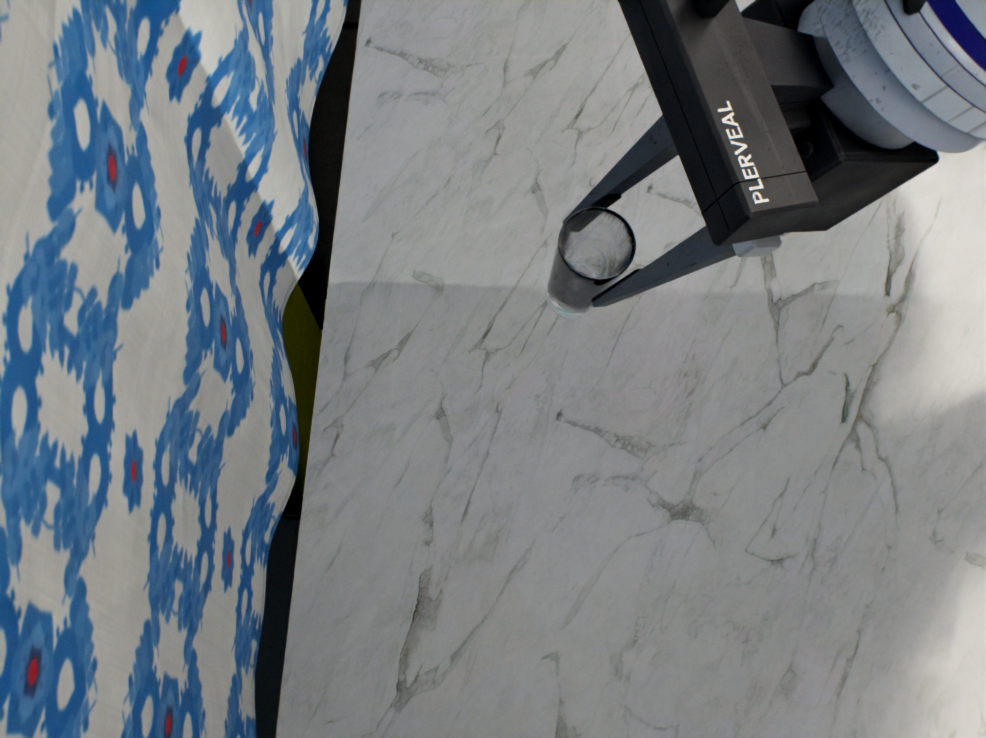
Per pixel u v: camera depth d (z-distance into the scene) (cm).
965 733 95.2
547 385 103.7
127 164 66.4
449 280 106.4
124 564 69.5
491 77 110.9
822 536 99.5
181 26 74.9
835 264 105.0
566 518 100.8
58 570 60.7
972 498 99.6
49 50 56.6
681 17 54.9
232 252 89.8
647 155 69.3
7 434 54.9
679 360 103.6
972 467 100.2
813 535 99.5
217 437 84.6
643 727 96.5
